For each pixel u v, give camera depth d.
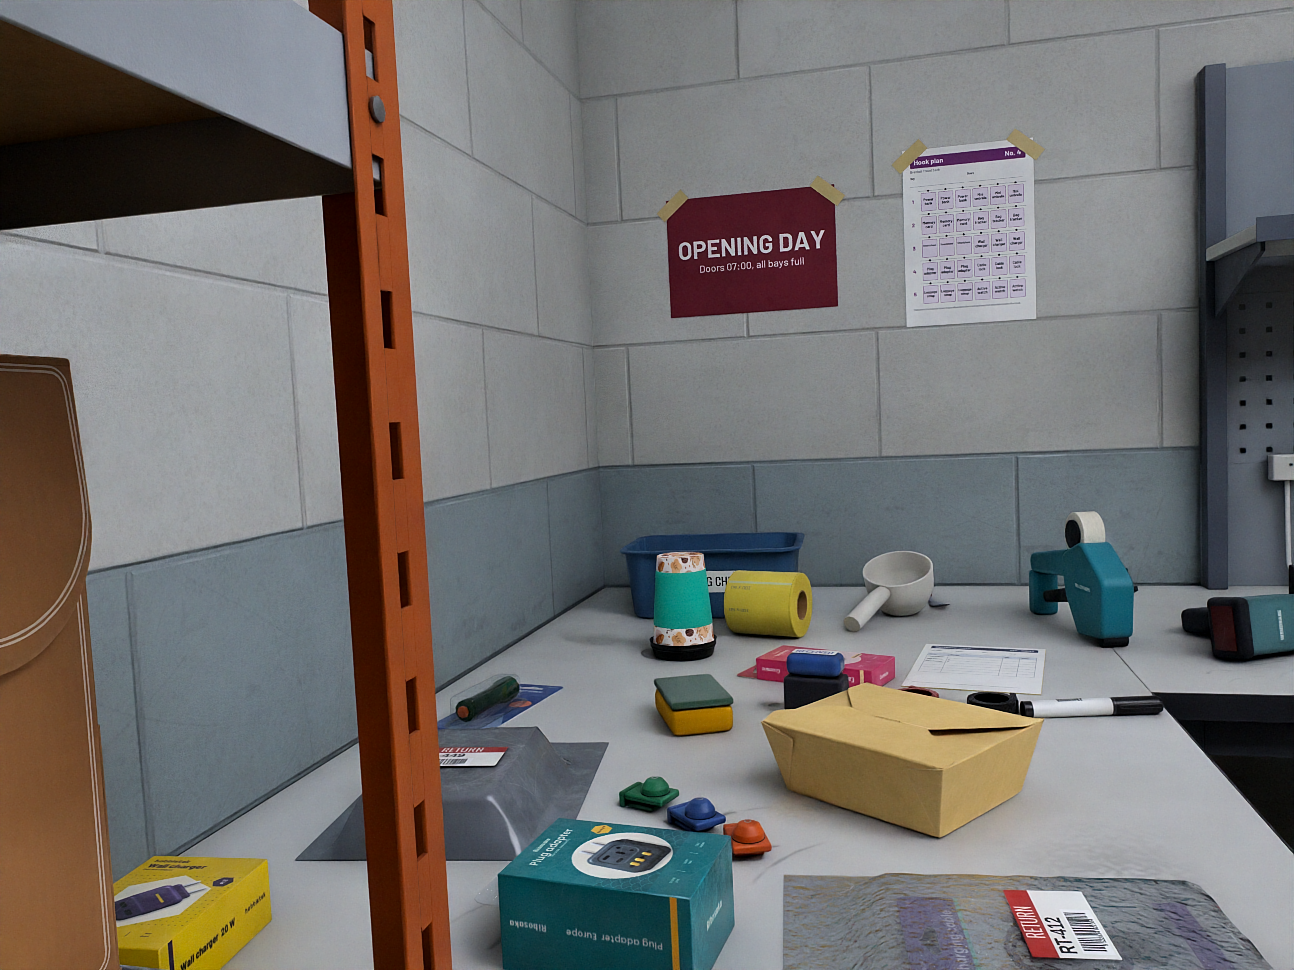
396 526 0.382
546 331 1.620
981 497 1.721
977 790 0.752
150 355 0.758
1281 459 1.570
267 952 0.618
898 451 1.748
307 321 0.961
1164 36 1.598
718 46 1.767
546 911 0.572
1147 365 1.642
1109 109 1.626
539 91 1.620
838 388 1.764
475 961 0.596
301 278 0.954
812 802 0.811
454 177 1.295
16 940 0.393
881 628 1.435
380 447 0.372
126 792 0.723
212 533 0.820
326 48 0.349
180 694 0.779
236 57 0.300
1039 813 0.771
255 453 0.878
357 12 0.365
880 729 0.789
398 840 0.379
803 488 1.793
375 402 0.370
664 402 1.841
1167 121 1.607
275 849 0.770
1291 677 1.102
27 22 0.228
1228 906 0.620
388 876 0.421
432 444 1.212
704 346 1.815
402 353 0.391
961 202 1.689
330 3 0.396
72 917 0.422
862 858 0.708
